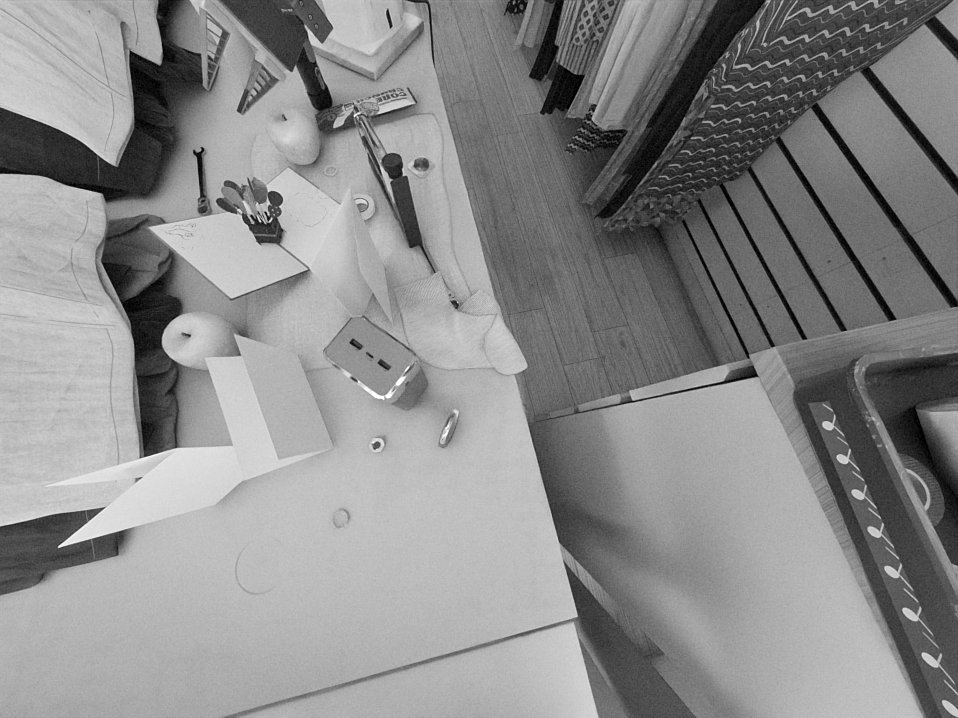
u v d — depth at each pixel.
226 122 0.529
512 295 1.370
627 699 0.361
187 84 0.552
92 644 0.326
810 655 0.280
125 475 0.277
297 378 0.385
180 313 0.431
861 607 0.234
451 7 1.907
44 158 0.419
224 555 0.351
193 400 0.399
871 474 0.195
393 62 0.580
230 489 0.367
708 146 0.818
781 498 0.278
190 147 0.512
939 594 0.172
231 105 0.540
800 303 0.973
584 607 0.522
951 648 0.170
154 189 0.488
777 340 1.061
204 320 0.358
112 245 0.425
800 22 0.567
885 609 0.198
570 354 1.300
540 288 1.383
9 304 0.291
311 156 0.482
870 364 0.202
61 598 0.337
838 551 0.242
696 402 0.353
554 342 1.314
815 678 0.280
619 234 1.473
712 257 1.239
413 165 0.508
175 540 0.354
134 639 0.328
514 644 0.359
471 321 0.425
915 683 0.188
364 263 0.315
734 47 0.594
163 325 0.404
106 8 0.412
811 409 0.225
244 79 0.548
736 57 0.607
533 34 1.613
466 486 0.378
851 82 0.772
